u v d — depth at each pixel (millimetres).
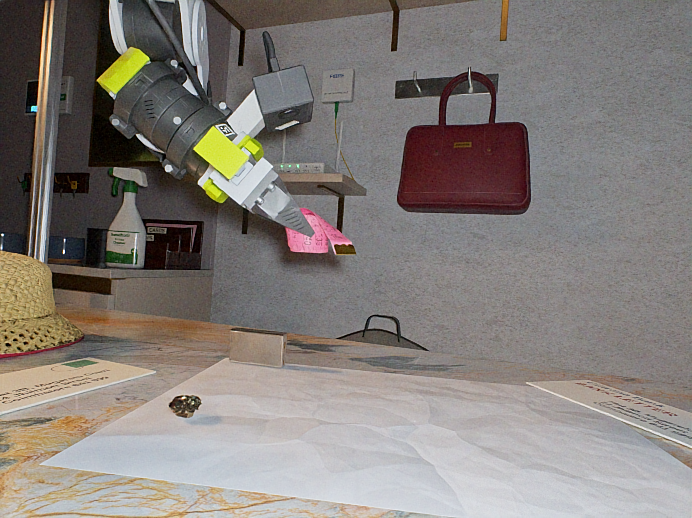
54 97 960
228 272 1327
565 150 1034
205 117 369
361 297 1186
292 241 395
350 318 1195
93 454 275
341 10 1198
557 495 264
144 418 339
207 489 244
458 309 1102
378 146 1186
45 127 942
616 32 1008
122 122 375
